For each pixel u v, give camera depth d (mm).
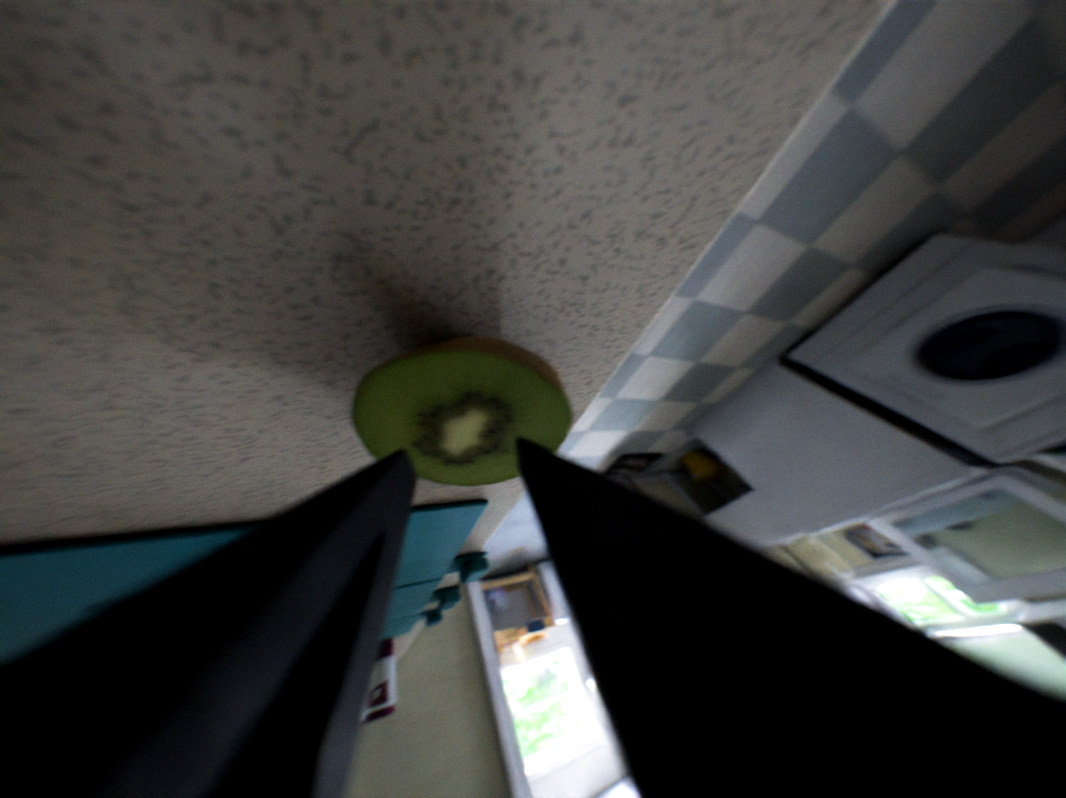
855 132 862
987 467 1217
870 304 1373
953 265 1179
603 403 1597
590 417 1671
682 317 1255
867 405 1496
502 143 61
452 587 358
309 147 55
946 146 967
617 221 79
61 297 62
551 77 56
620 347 117
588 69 56
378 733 1054
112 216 55
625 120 64
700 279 1126
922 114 872
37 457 89
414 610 395
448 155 61
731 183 79
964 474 1151
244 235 62
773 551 2303
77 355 71
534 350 107
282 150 54
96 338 70
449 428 81
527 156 64
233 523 142
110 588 150
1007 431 1077
